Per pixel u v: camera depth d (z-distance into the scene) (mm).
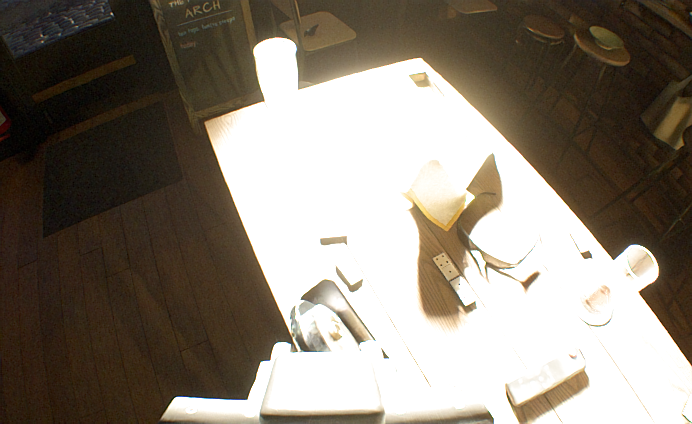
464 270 634
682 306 1605
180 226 1836
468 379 529
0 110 1758
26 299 1559
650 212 1956
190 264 1719
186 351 1486
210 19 1810
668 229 1441
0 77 1704
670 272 1723
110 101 2294
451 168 708
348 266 626
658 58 1741
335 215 692
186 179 2008
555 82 2552
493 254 652
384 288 613
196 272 1697
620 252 1796
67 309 1551
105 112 2344
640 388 505
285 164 758
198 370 1444
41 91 1957
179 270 1699
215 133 808
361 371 105
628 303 594
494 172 761
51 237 1770
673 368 519
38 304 1551
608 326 571
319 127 821
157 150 2125
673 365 522
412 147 643
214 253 1757
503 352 552
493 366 540
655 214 1949
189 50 1862
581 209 1953
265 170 749
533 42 2478
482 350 555
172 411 113
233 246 1782
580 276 627
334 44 2021
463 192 692
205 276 1688
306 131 811
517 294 608
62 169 2040
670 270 1730
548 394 511
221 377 1434
